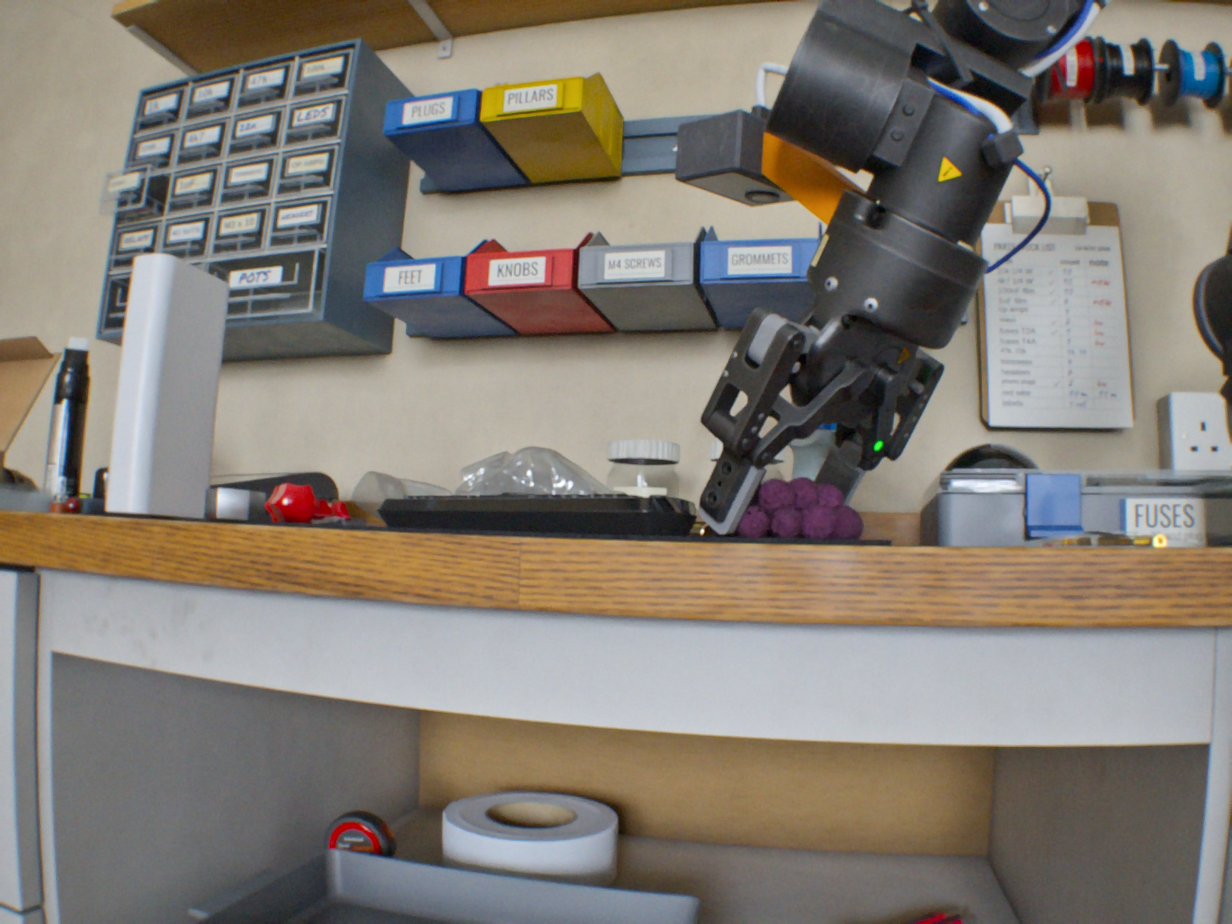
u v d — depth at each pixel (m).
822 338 0.372
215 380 0.506
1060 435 0.829
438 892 0.613
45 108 1.237
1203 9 0.836
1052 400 0.813
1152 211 0.830
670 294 0.793
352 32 1.028
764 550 0.333
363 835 0.673
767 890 0.700
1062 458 0.826
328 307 0.873
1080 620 0.302
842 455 0.457
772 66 0.452
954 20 0.360
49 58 1.255
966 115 0.336
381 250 0.977
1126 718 0.317
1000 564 0.311
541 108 0.808
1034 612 0.306
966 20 0.352
